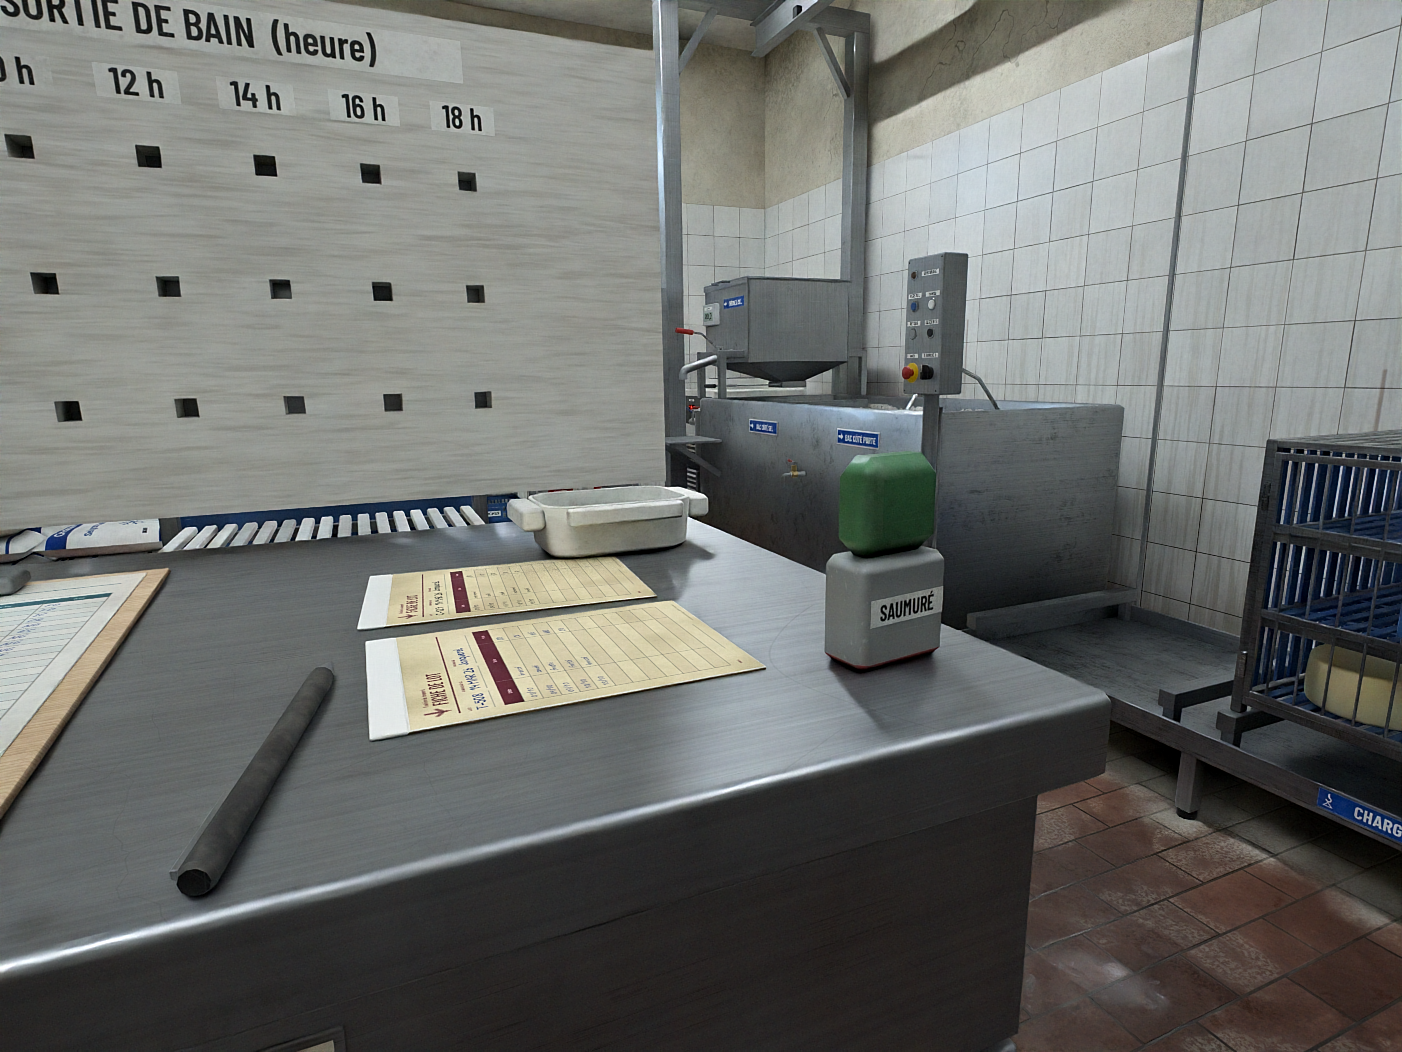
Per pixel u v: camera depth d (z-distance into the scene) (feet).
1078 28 10.261
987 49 11.694
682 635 1.163
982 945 1.030
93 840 0.675
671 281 13.270
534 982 0.771
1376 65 7.400
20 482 1.564
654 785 0.751
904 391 7.983
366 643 1.148
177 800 0.737
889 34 13.667
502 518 15.160
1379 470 6.051
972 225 12.317
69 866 0.639
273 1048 0.677
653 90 1.914
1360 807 5.040
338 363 1.751
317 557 1.723
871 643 1.005
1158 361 9.694
